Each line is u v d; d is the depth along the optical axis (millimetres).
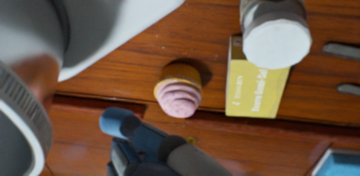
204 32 350
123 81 433
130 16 295
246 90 357
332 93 401
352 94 388
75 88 459
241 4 277
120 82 436
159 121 502
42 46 246
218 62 383
